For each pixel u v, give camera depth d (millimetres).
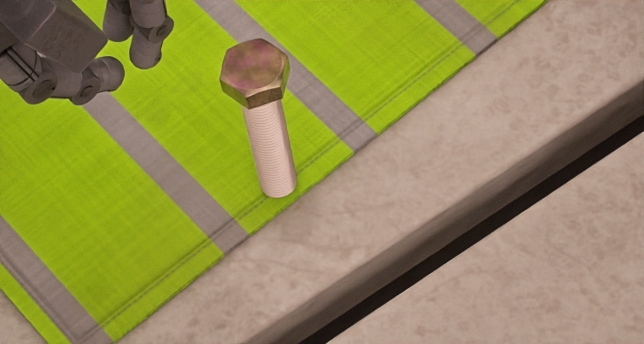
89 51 497
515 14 764
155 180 736
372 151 738
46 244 724
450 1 771
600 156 845
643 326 685
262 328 700
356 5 774
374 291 738
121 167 740
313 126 743
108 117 754
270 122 675
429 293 701
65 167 743
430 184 727
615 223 710
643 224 709
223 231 720
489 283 701
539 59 755
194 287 711
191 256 715
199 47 769
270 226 723
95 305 707
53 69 560
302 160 735
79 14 493
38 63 548
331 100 749
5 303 715
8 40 513
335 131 741
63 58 490
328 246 716
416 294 701
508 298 697
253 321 701
